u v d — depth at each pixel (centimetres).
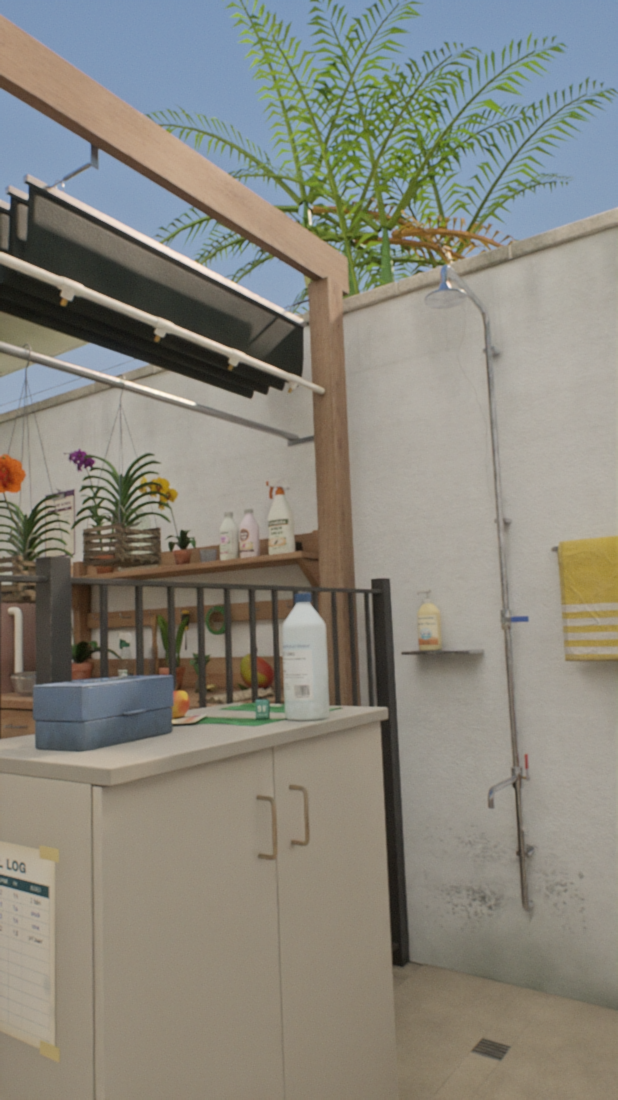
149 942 107.1
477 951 235.3
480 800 237.9
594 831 217.8
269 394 297.8
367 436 270.5
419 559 255.5
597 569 212.5
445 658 247.8
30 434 386.9
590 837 218.3
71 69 177.8
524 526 235.4
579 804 220.7
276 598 210.7
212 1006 115.9
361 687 265.3
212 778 120.5
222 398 312.0
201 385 319.4
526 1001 217.8
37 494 380.3
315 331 261.3
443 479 252.3
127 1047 102.3
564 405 230.6
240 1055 119.8
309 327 263.0
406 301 264.8
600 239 227.6
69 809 105.9
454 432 251.1
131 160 192.7
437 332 257.1
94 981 101.4
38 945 107.8
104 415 354.4
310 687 145.2
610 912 214.0
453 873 241.5
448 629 247.8
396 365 265.5
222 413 238.1
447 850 243.1
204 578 311.4
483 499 243.7
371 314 272.8
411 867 249.9
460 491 248.5
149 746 120.1
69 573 152.7
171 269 225.8
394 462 263.5
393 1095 154.9
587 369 227.4
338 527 250.7
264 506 295.6
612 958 212.9
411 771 252.2
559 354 232.5
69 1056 102.6
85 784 104.3
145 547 198.9
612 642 208.8
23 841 111.4
